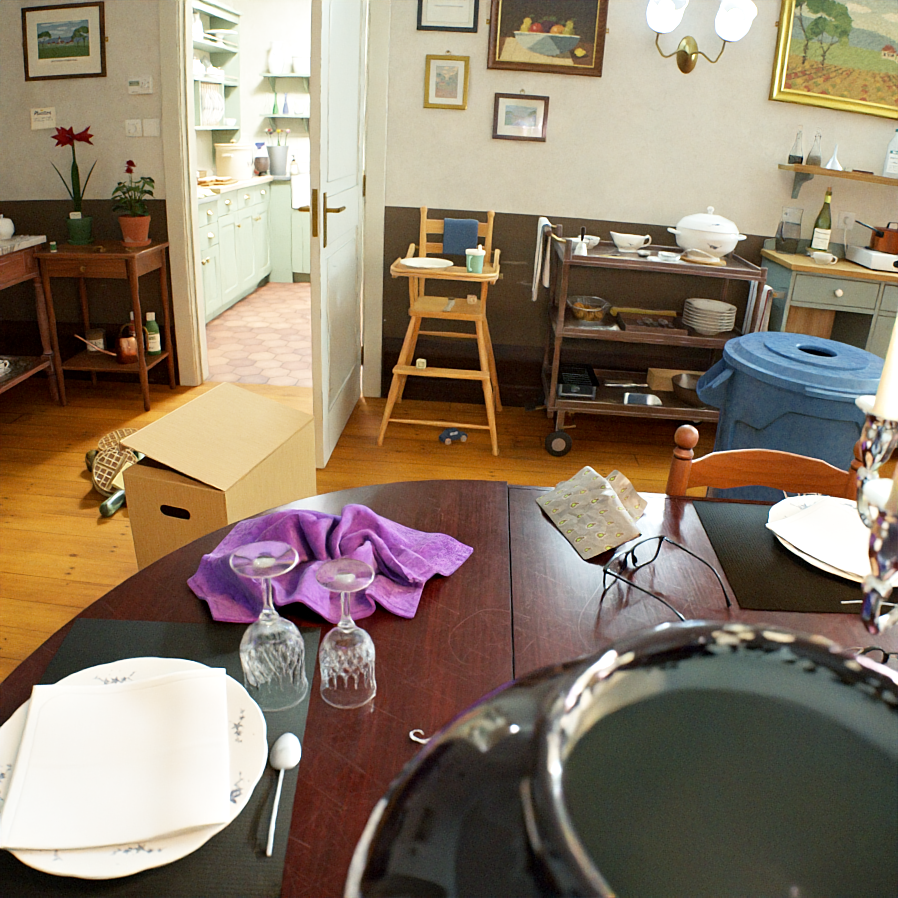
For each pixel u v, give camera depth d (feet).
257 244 18.319
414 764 1.082
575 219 10.862
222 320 16.136
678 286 11.212
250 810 1.990
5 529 7.682
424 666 2.634
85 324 11.545
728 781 1.491
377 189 10.741
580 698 0.948
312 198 8.113
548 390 10.446
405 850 0.898
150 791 1.944
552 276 10.887
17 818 1.760
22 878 1.684
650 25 9.328
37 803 1.837
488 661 2.680
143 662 2.416
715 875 1.499
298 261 19.773
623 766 1.526
